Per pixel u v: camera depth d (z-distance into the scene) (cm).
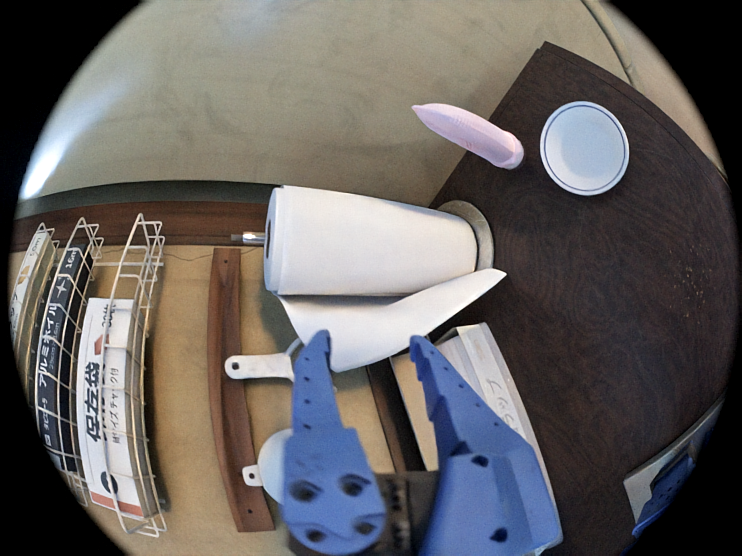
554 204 23.2
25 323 8.4
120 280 25.6
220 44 18.8
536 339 25.4
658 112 9.1
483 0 18.9
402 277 28.2
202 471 19.2
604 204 17.9
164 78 18.7
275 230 21.5
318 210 23.3
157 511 11.1
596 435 16.7
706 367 6.8
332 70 27.8
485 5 19.7
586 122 17.0
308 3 17.9
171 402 22.0
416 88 32.8
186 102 23.7
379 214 26.4
